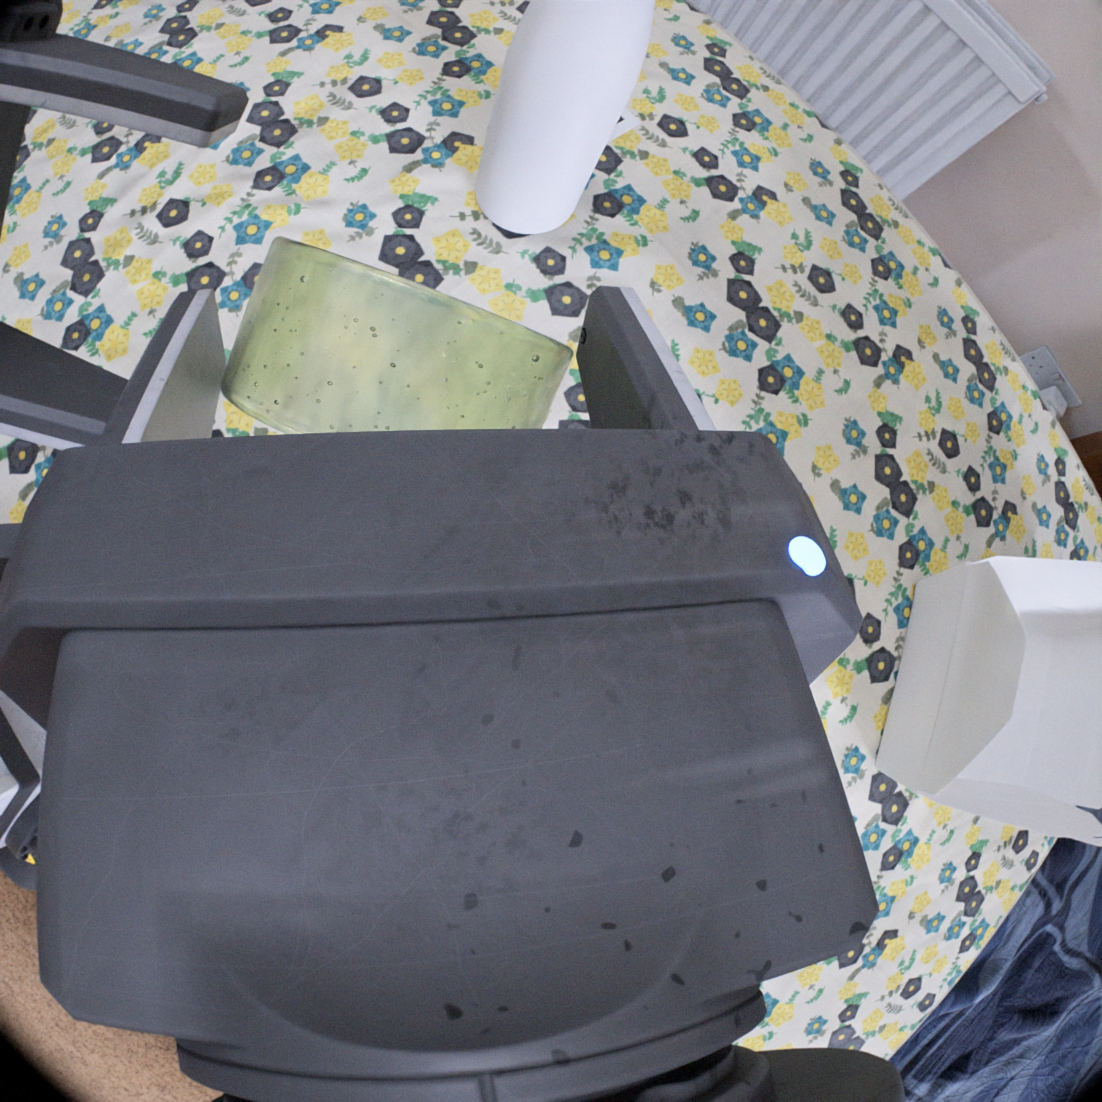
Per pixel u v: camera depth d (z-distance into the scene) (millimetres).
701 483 79
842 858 56
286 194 394
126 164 366
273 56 401
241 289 381
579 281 435
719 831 56
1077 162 730
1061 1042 667
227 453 69
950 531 489
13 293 336
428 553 66
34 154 345
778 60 890
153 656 56
